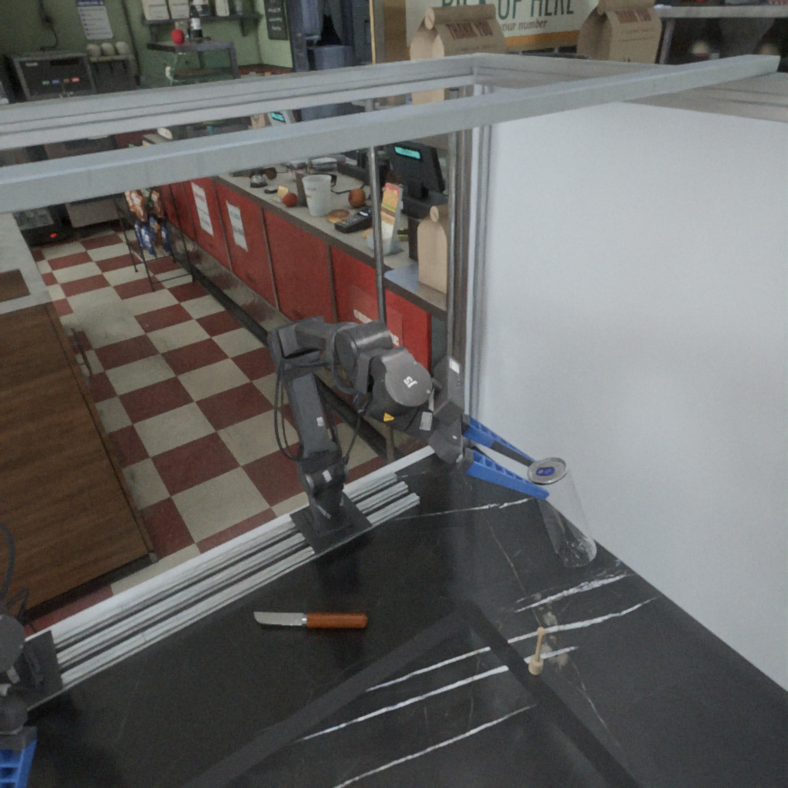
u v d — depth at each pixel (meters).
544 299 1.043
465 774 0.820
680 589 1.012
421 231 1.474
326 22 8.750
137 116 0.710
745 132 0.676
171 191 3.846
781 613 0.859
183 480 2.451
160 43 3.666
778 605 0.859
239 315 3.721
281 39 5.311
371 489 1.280
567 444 1.128
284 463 2.516
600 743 0.847
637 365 0.922
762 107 0.617
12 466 1.648
